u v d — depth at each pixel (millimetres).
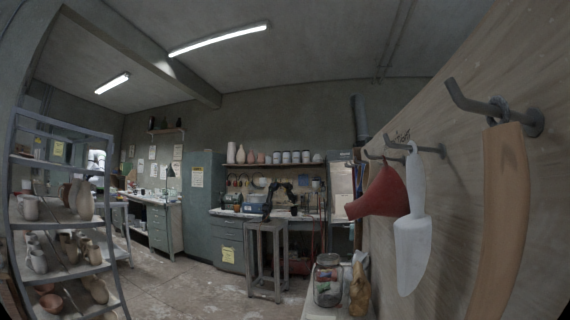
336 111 2574
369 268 516
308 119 2642
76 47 1245
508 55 65
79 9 687
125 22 1189
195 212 2300
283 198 2461
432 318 115
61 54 1217
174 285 1425
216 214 2132
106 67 1820
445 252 144
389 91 2450
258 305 1319
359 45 1861
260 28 1540
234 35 1604
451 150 162
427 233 143
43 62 1148
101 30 963
